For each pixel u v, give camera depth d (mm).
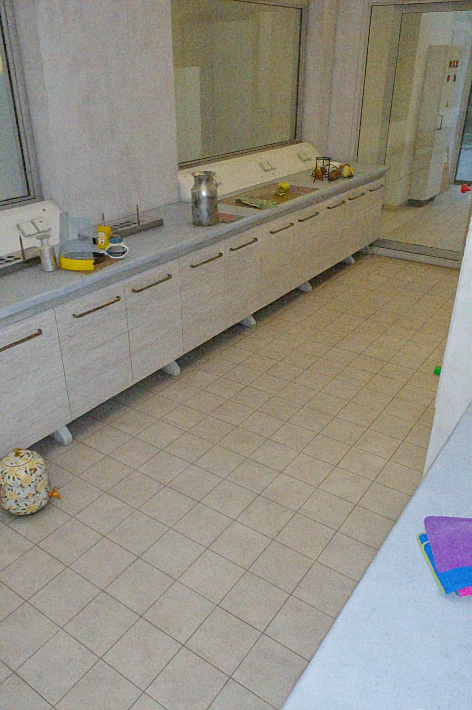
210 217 3490
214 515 2535
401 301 4758
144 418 3220
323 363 3795
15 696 1817
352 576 2234
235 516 2529
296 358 3859
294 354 3911
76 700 1805
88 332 2841
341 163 5591
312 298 4823
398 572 1143
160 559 2313
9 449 2629
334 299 4802
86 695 1819
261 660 1923
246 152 4922
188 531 2449
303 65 5304
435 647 997
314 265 4769
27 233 3056
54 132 3122
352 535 2426
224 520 2507
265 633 2014
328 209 4702
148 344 3253
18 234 3049
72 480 2748
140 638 1998
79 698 1811
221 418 3218
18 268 2772
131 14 3334
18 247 3008
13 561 2306
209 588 2185
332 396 3424
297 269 4533
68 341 2748
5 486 2427
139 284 3055
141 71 3512
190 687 1841
